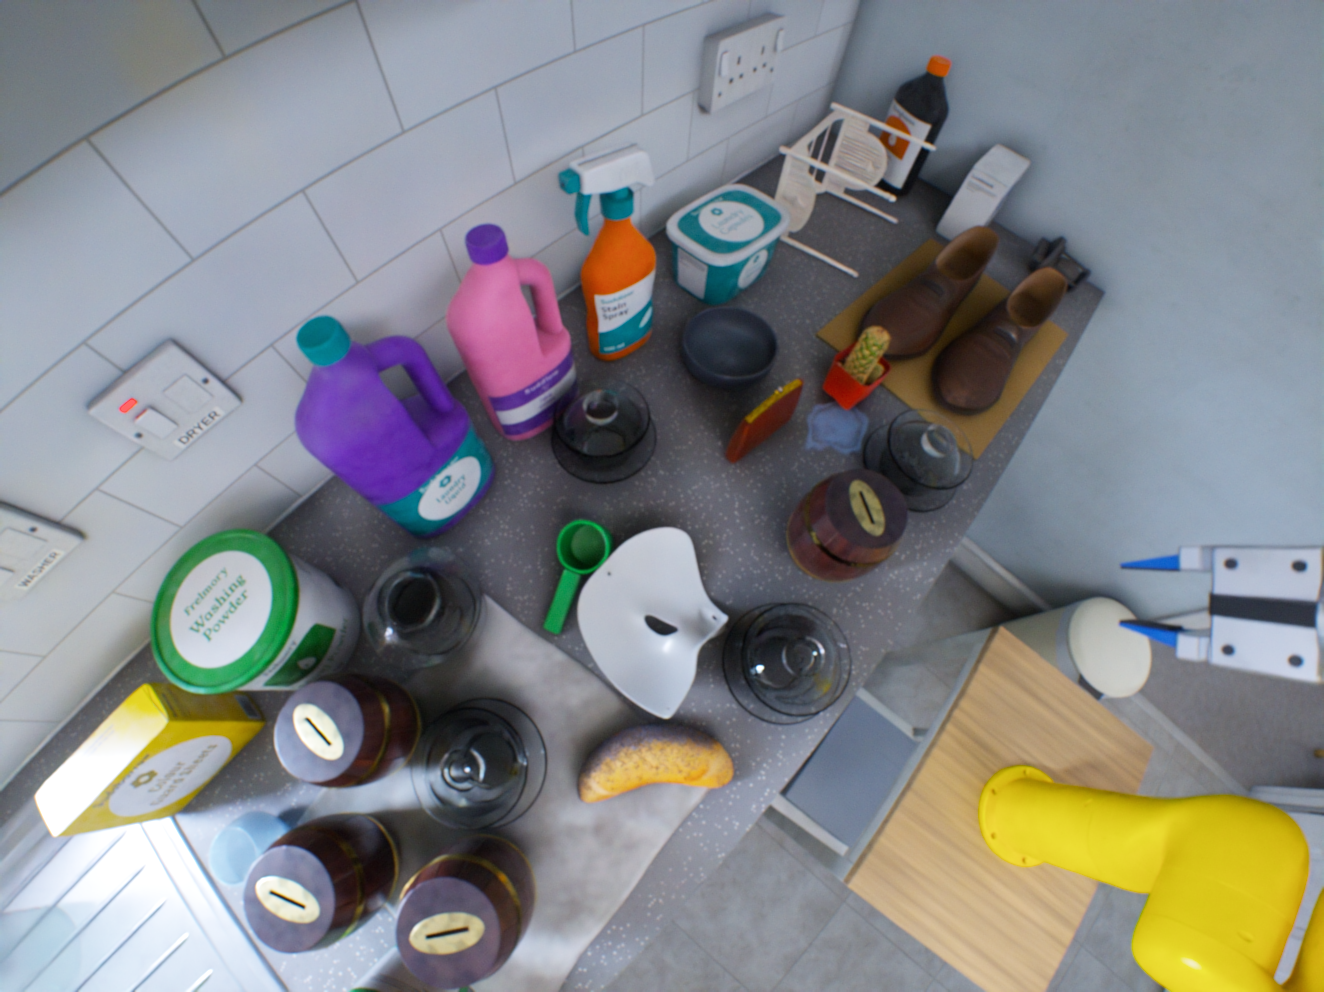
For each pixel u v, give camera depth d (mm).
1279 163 431
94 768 319
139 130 232
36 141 196
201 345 351
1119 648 985
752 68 564
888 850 529
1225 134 456
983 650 626
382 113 336
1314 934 230
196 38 222
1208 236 543
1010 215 731
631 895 408
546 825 429
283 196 326
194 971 368
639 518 543
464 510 530
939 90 611
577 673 481
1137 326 695
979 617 1403
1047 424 948
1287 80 374
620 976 1067
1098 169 592
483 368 445
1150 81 477
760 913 1122
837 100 791
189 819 418
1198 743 1239
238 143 279
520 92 406
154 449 361
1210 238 542
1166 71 458
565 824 430
